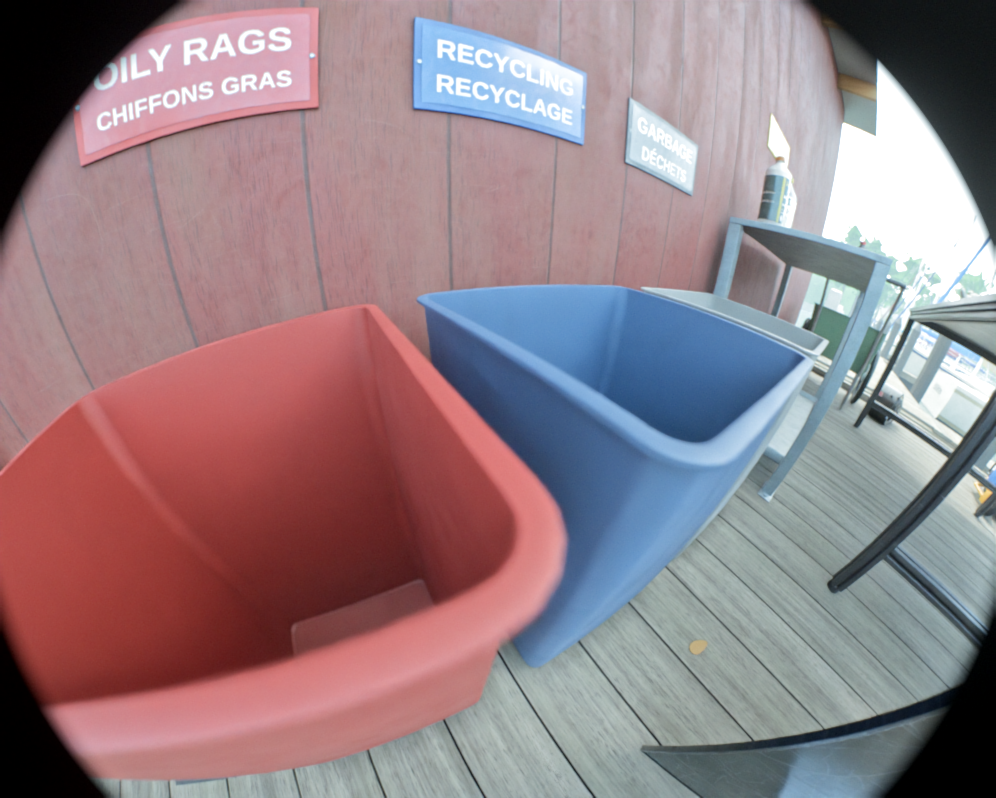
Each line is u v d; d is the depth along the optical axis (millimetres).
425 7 154
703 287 763
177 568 230
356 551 452
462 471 106
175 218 178
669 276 652
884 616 332
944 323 447
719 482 180
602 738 326
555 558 61
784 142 575
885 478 751
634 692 384
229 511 299
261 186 217
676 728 317
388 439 363
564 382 131
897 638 271
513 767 297
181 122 120
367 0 125
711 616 480
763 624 436
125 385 169
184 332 248
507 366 183
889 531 317
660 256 596
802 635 387
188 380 212
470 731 346
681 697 360
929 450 914
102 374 193
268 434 290
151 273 190
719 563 584
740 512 708
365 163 263
